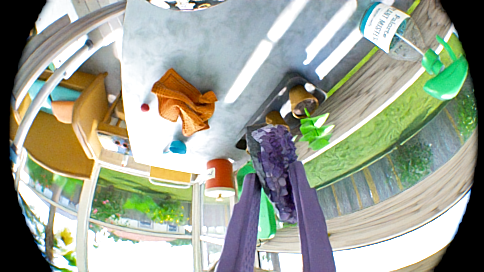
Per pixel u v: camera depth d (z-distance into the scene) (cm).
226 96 31.1
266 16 18.3
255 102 33.3
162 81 25.1
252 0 16.2
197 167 60.1
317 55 24.1
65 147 81.0
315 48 22.9
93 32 31.0
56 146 73.0
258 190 11.3
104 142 93.7
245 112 35.8
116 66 95.3
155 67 23.0
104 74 92.7
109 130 91.1
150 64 22.3
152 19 16.0
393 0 11.1
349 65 25.5
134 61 20.9
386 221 14.7
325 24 18.9
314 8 16.8
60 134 80.0
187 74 25.5
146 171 137.4
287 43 22.2
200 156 52.1
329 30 19.7
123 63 20.6
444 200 6.0
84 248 55.6
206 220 648.6
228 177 51.8
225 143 46.4
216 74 26.4
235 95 31.1
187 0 8.2
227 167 53.9
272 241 36.7
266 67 26.1
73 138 90.5
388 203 15.7
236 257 5.8
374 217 17.0
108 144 96.7
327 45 22.2
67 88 64.0
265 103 31.5
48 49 10.1
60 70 20.7
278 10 17.5
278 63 25.5
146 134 38.7
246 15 18.1
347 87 28.5
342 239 20.6
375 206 17.7
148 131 37.7
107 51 81.3
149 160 52.4
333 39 21.1
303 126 26.2
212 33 20.0
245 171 51.2
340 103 29.8
